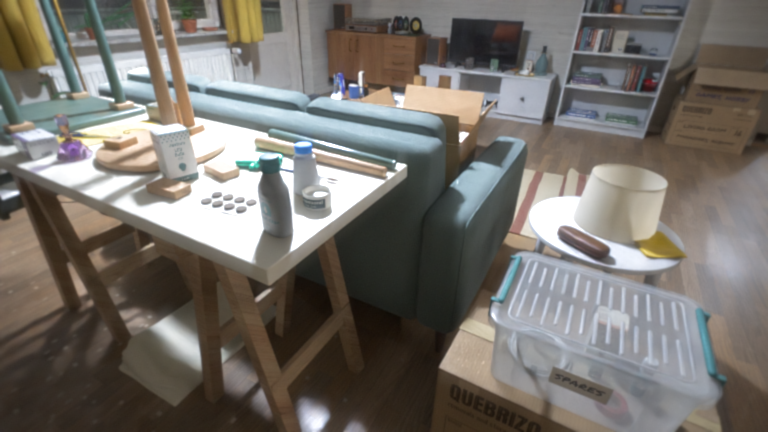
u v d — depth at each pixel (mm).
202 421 1194
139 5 834
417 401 1267
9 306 1604
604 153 3308
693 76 3309
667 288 1785
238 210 790
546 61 3866
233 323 1185
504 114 4142
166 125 957
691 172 2983
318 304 1650
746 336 1540
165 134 848
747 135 3258
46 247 1401
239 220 768
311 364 1384
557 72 4064
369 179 947
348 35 4571
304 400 1262
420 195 1134
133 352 1344
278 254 672
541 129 3866
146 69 1767
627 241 1182
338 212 803
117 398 1256
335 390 1296
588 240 1126
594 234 1222
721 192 2685
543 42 4010
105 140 1028
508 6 4025
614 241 1192
